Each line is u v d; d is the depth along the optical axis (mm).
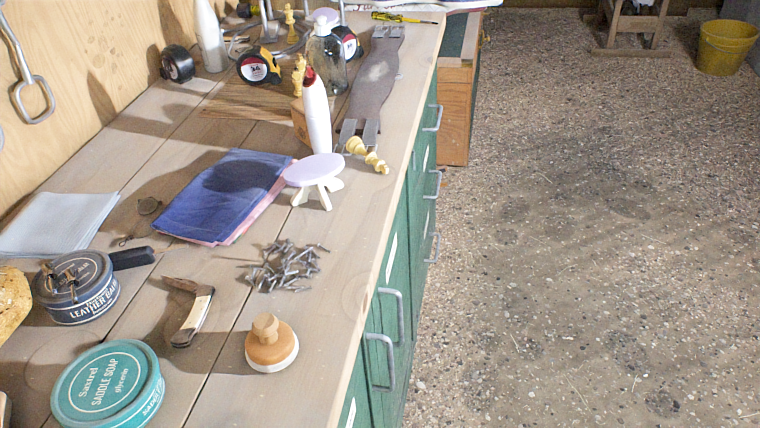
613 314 1721
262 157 948
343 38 1204
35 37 925
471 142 2529
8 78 880
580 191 2205
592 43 3283
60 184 951
